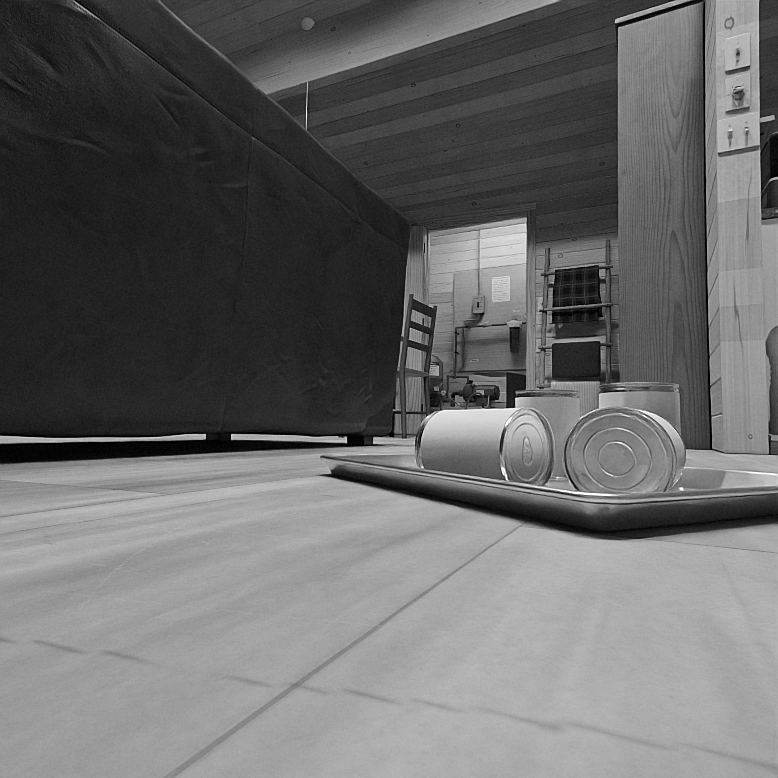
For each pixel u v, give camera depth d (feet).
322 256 4.875
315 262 4.777
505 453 1.538
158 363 3.318
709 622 0.586
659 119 7.699
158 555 0.833
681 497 1.106
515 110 13.998
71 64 2.778
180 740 0.350
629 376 7.585
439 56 13.342
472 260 20.795
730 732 0.374
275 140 4.186
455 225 16.669
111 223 3.006
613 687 0.431
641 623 0.576
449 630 0.541
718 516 1.237
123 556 0.826
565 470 1.398
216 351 3.747
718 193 6.143
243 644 0.499
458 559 0.834
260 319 4.165
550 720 0.380
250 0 13.327
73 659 0.468
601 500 1.030
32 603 0.611
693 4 7.644
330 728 0.364
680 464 1.410
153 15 3.196
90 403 2.936
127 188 3.075
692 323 7.309
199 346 3.600
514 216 15.888
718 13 6.304
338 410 5.253
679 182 7.521
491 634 0.533
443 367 20.953
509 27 11.484
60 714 0.381
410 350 16.479
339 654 0.480
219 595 0.641
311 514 1.237
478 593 0.664
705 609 0.629
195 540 0.943
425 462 1.750
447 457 1.672
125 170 3.057
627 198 7.790
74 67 2.791
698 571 0.800
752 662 0.488
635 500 1.038
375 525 1.110
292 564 0.787
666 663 0.479
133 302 3.143
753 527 1.197
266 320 4.236
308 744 0.346
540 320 15.188
